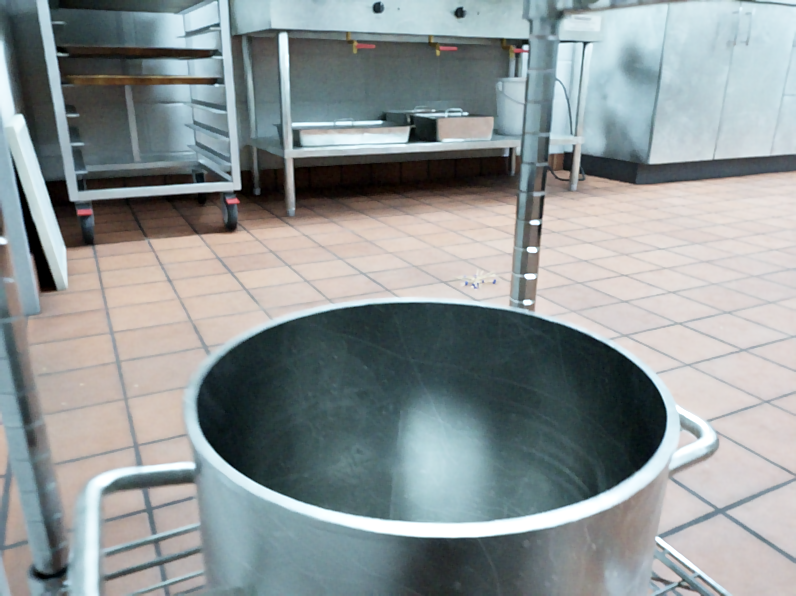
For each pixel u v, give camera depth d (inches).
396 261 73.24
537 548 8.07
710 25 118.79
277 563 8.68
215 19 103.14
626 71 124.34
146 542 19.75
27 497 17.32
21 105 86.57
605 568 8.83
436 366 16.28
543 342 14.83
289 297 61.17
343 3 88.26
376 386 16.35
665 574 27.65
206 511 9.90
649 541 9.77
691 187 124.15
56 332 52.44
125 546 19.50
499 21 99.96
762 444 37.52
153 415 39.97
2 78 63.48
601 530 8.48
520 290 23.22
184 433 38.02
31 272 55.02
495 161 135.70
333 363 15.64
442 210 100.85
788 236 86.68
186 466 12.25
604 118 131.15
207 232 85.51
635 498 8.65
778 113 135.26
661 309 59.06
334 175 120.24
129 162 103.93
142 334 52.22
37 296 56.94
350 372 15.96
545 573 8.26
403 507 17.81
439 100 125.74
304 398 15.42
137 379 44.61
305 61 111.67
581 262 73.62
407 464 17.33
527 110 21.24
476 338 15.76
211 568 10.34
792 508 31.97
